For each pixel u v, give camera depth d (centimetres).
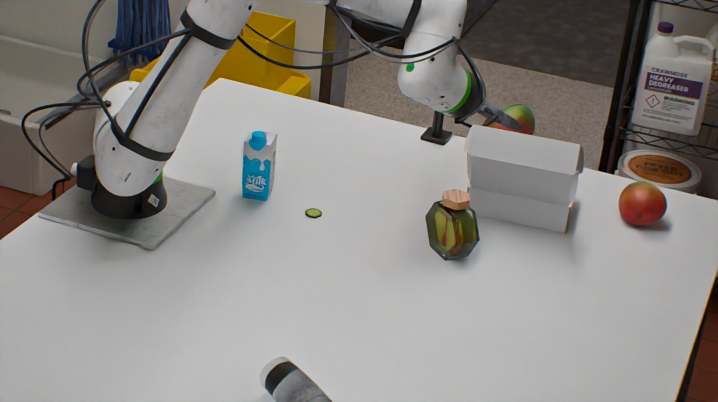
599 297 259.8
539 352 241.4
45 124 426.6
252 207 280.1
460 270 264.5
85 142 455.0
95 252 259.3
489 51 581.2
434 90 259.2
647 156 407.3
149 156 244.5
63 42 483.0
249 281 254.5
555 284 262.7
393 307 250.6
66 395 219.3
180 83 240.0
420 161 305.5
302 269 259.9
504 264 267.9
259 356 233.3
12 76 490.1
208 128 311.7
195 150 301.2
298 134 312.8
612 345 245.4
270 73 417.9
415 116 515.3
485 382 232.0
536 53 583.7
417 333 243.6
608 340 246.7
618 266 270.9
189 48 237.4
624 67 372.4
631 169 398.4
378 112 515.8
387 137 315.3
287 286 254.1
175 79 239.7
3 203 430.4
